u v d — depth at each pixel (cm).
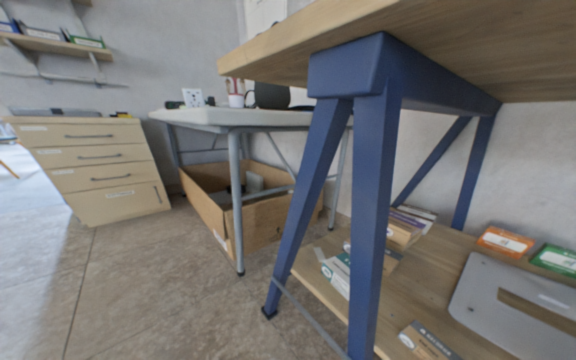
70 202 84.3
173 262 75.5
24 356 45.2
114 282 65.8
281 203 78.0
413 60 13.2
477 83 23.5
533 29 9.9
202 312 56.5
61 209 114.8
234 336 50.5
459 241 49.2
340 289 33.3
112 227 97.8
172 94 116.2
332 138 18.3
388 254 39.1
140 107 109.9
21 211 111.3
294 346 48.6
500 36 10.8
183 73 115.0
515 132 47.3
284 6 88.8
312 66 14.4
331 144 18.9
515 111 46.2
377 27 10.2
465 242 48.9
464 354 25.1
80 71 90.9
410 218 47.5
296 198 24.6
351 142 84.1
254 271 72.1
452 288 35.2
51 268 71.0
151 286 64.6
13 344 47.5
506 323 28.3
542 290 34.1
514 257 43.3
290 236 29.1
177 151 132.0
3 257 75.8
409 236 41.6
